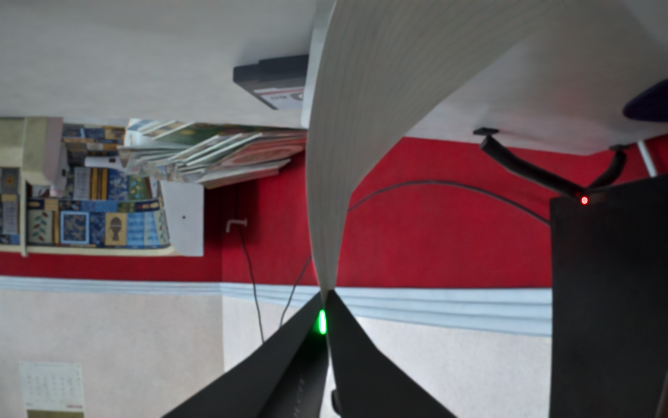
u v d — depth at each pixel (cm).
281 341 12.6
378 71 17.4
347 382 10.5
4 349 217.1
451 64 21.2
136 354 239.3
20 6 20.2
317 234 14.7
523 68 30.1
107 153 204.6
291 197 159.5
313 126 13.9
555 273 46.6
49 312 227.5
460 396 79.2
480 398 74.5
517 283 69.1
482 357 75.0
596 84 32.0
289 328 13.2
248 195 210.0
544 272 64.4
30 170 36.2
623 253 39.1
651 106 34.9
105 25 23.4
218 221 259.9
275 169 151.6
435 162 89.0
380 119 20.8
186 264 252.5
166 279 248.5
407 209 97.2
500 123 41.9
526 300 65.6
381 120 20.9
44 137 36.8
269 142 118.4
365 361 11.2
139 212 226.9
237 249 226.1
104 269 239.1
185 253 177.1
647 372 35.6
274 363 11.5
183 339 247.7
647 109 35.7
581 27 24.1
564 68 29.7
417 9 17.2
